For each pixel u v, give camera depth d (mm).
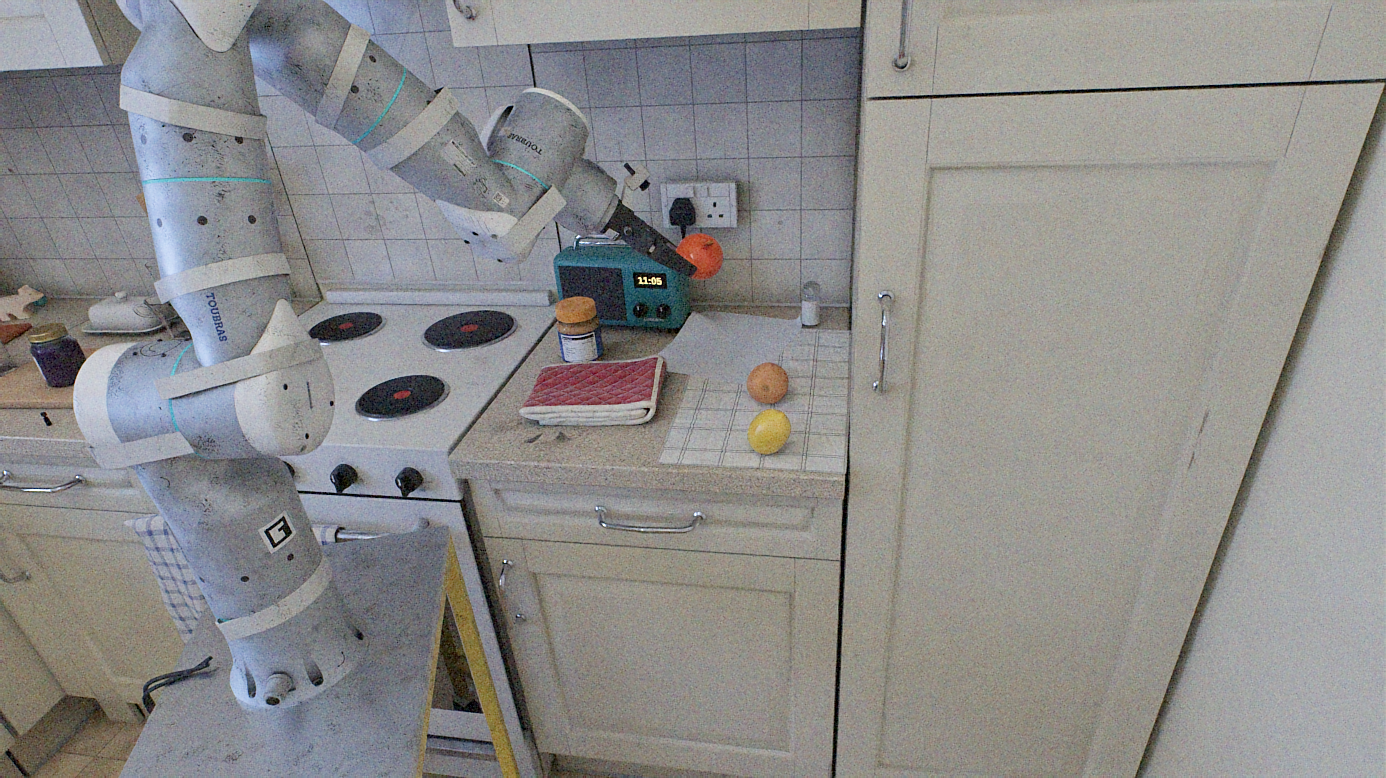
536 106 977
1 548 1570
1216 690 1119
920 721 1372
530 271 1685
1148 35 793
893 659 1314
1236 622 1071
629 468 1143
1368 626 806
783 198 1511
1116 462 1047
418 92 858
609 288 1506
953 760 1410
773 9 1069
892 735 1409
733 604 1305
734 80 1416
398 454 1234
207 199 689
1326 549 880
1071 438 1040
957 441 1072
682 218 1505
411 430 1269
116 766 1824
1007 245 925
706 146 1485
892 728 1400
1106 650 1221
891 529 1167
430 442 1233
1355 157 816
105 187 1759
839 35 1350
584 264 1498
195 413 720
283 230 1737
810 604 1272
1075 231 904
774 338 1486
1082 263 921
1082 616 1191
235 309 714
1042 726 1327
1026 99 841
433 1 1435
